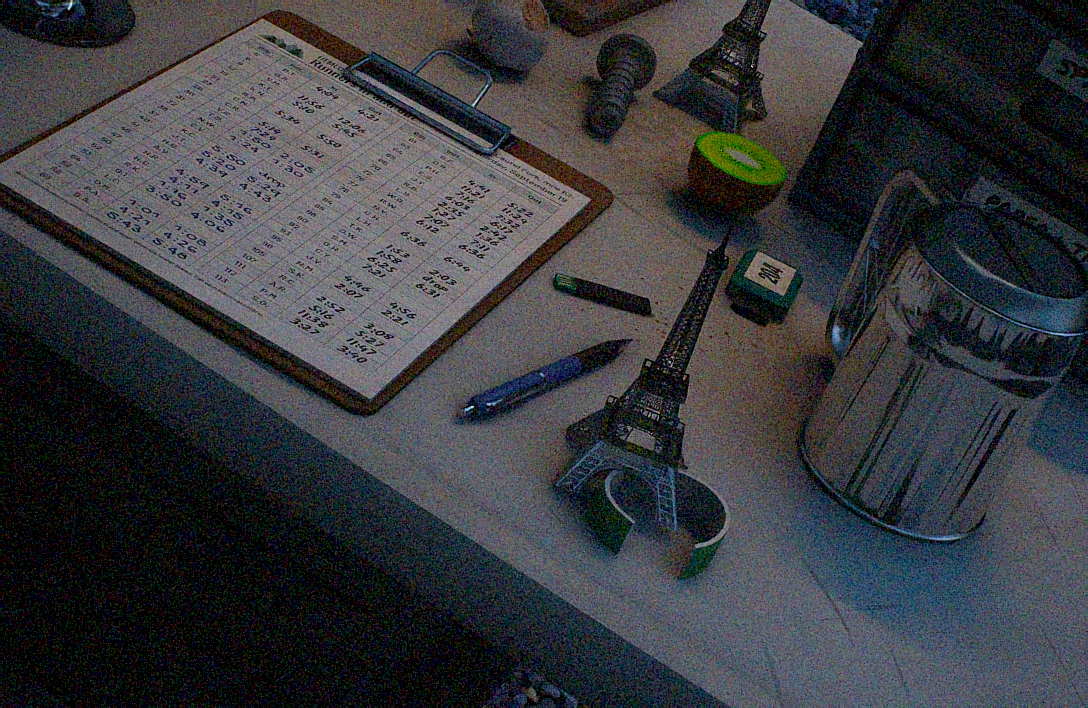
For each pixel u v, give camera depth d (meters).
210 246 1.123
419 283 1.166
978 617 1.121
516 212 1.262
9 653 1.508
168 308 1.080
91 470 1.667
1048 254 1.142
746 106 1.504
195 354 1.061
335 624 1.631
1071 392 1.350
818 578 1.098
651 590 1.042
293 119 1.255
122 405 1.750
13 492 1.622
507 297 1.200
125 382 1.080
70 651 1.507
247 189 1.179
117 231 1.104
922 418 1.123
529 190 1.288
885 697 1.041
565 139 1.370
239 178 1.184
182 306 1.079
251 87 1.267
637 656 1.008
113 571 1.588
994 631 1.116
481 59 1.416
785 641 1.048
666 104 1.461
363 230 1.188
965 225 1.133
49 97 1.193
